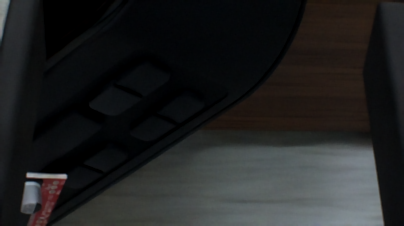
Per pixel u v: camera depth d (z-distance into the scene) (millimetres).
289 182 438
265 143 446
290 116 422
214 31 266
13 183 64
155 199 418
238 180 432
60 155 294
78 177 305
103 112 280
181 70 272
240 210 424
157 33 259
